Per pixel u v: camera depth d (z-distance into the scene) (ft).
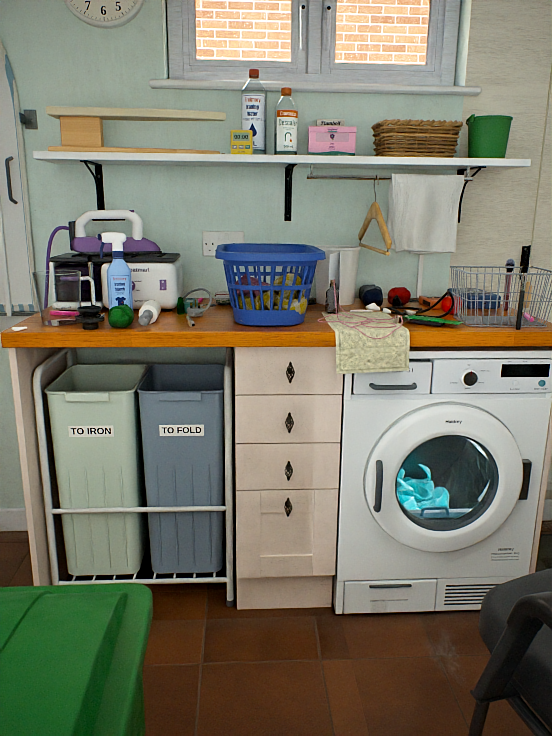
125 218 6.252
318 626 6.089
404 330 5.344
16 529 7.776
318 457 5.744
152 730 4.863
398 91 6.638
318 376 5.538
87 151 6.049
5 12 6.315
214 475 6.085
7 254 6.819
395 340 5.317
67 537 6.190
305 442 5.703
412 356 5.512
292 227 7.047
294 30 6.885
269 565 6.014
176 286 6.175
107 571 6.315
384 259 7.204
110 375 6.774
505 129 6.345
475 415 5.562
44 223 6.878
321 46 6.916
